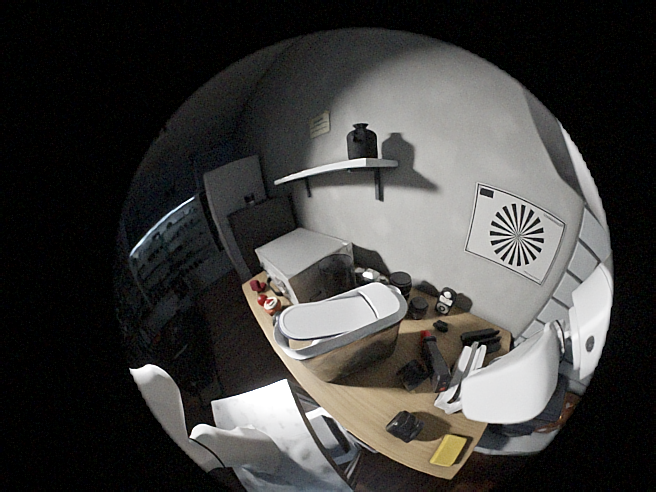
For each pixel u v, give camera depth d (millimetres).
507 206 247
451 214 380
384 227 572
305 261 508
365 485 304
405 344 432
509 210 248
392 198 481
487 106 108
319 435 519
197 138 538
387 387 334
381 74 176
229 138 1212
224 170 681
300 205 878
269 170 921
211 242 1858
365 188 525
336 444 480
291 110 448
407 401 296
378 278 579
